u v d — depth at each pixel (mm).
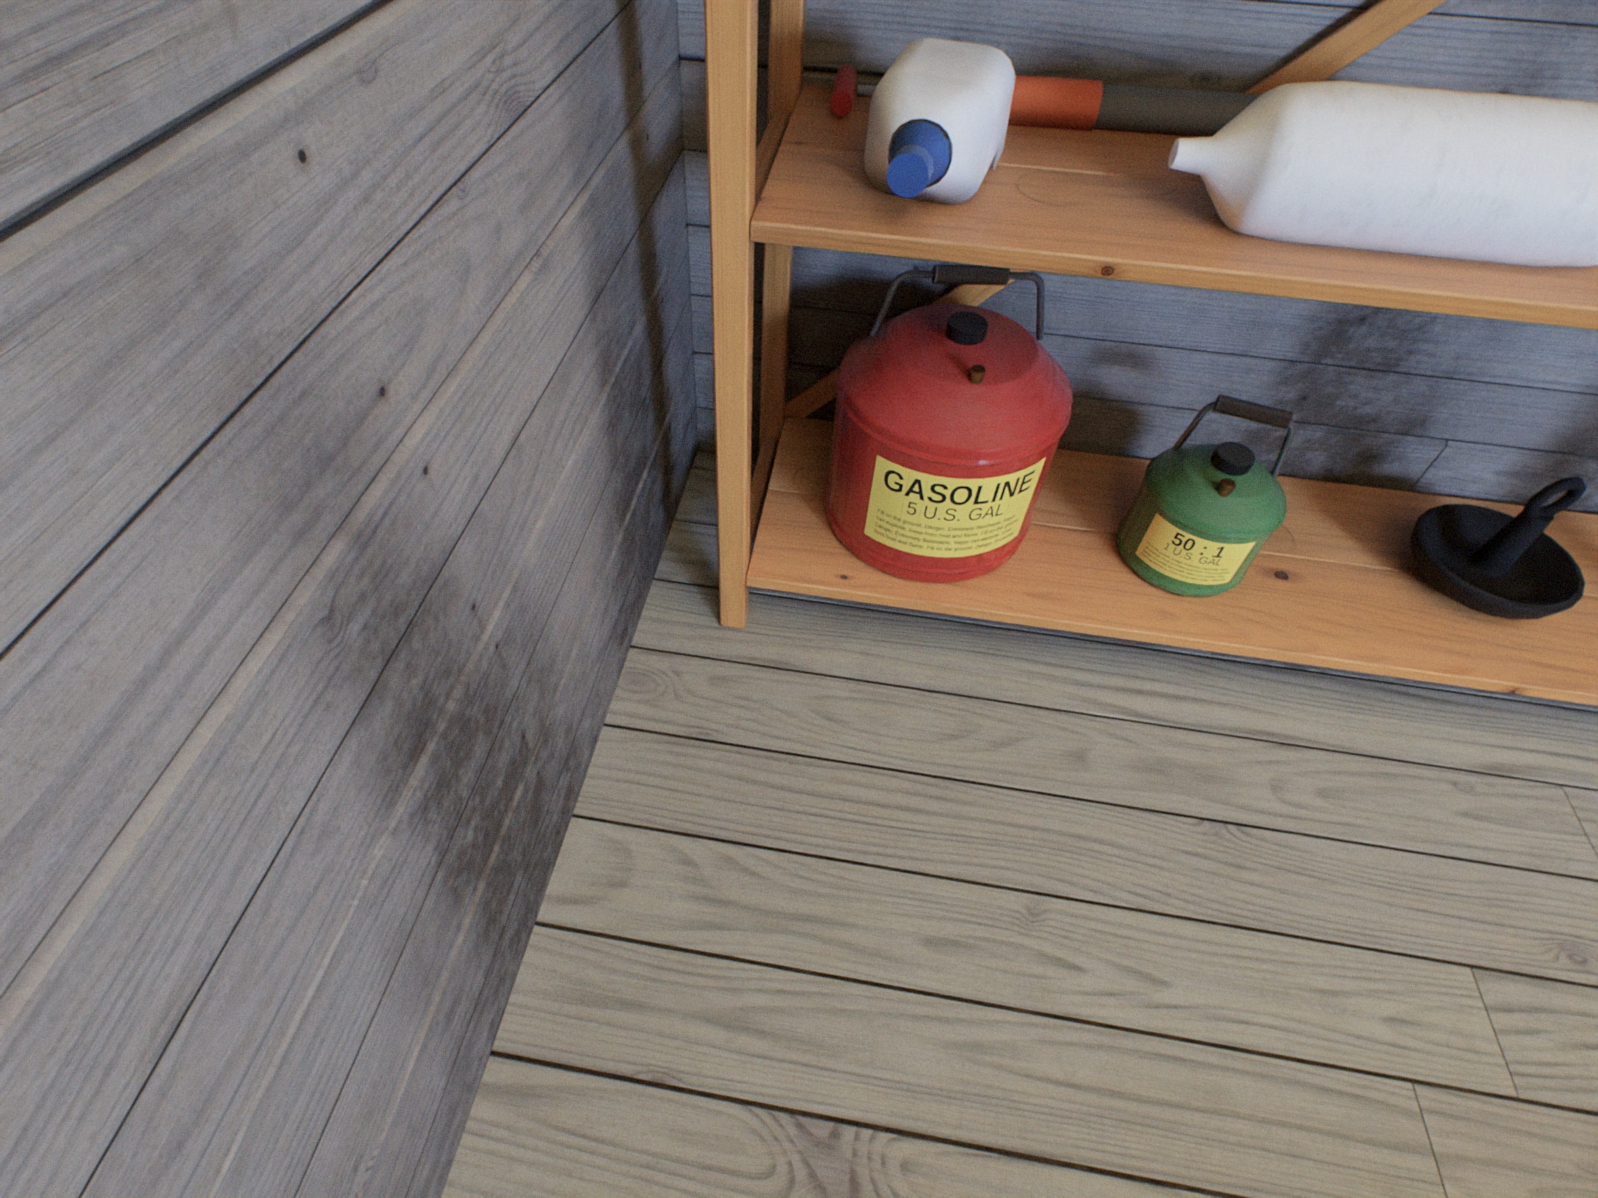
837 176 849
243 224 379
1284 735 1155
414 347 534
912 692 1185
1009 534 1121
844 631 1255
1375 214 722
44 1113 340
